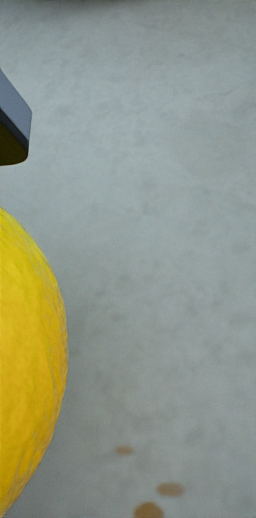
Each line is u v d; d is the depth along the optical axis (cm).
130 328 11.1
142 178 13.1
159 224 12.3
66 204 13.2
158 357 10.7
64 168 13.8
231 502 9.1
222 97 13.8
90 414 10.4
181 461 9.6
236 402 9.9
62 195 13.4
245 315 10.7
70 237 12.7
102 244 12.4
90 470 9.9
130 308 11.4
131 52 15.5
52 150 14.2
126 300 11.5
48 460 10.2
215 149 13.0
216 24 15.3
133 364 10.7
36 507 9.8
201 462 9.6
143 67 15.0
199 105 13.8
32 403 6.7
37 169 14.0
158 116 14.0
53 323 7.6
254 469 9.3
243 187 12.3
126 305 11.4
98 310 11.5
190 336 10.8
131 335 11.1
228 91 13.9
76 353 11.1
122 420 10.2
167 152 13.3
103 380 10.7
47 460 10.2
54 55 16.2
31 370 6.6
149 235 12.2
